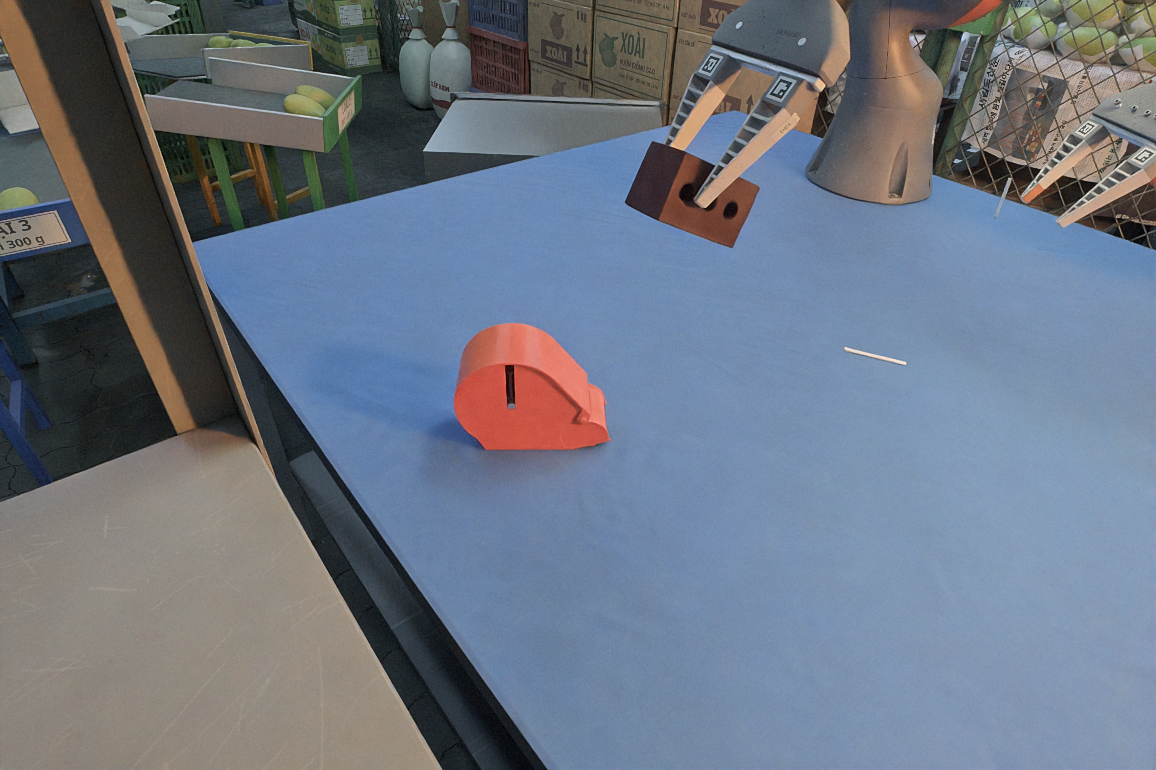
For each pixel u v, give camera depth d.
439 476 0.640
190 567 0.280
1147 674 0.493
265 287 0.912
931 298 0.940
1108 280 1.003
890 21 1.080
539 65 2.865
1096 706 0.473
